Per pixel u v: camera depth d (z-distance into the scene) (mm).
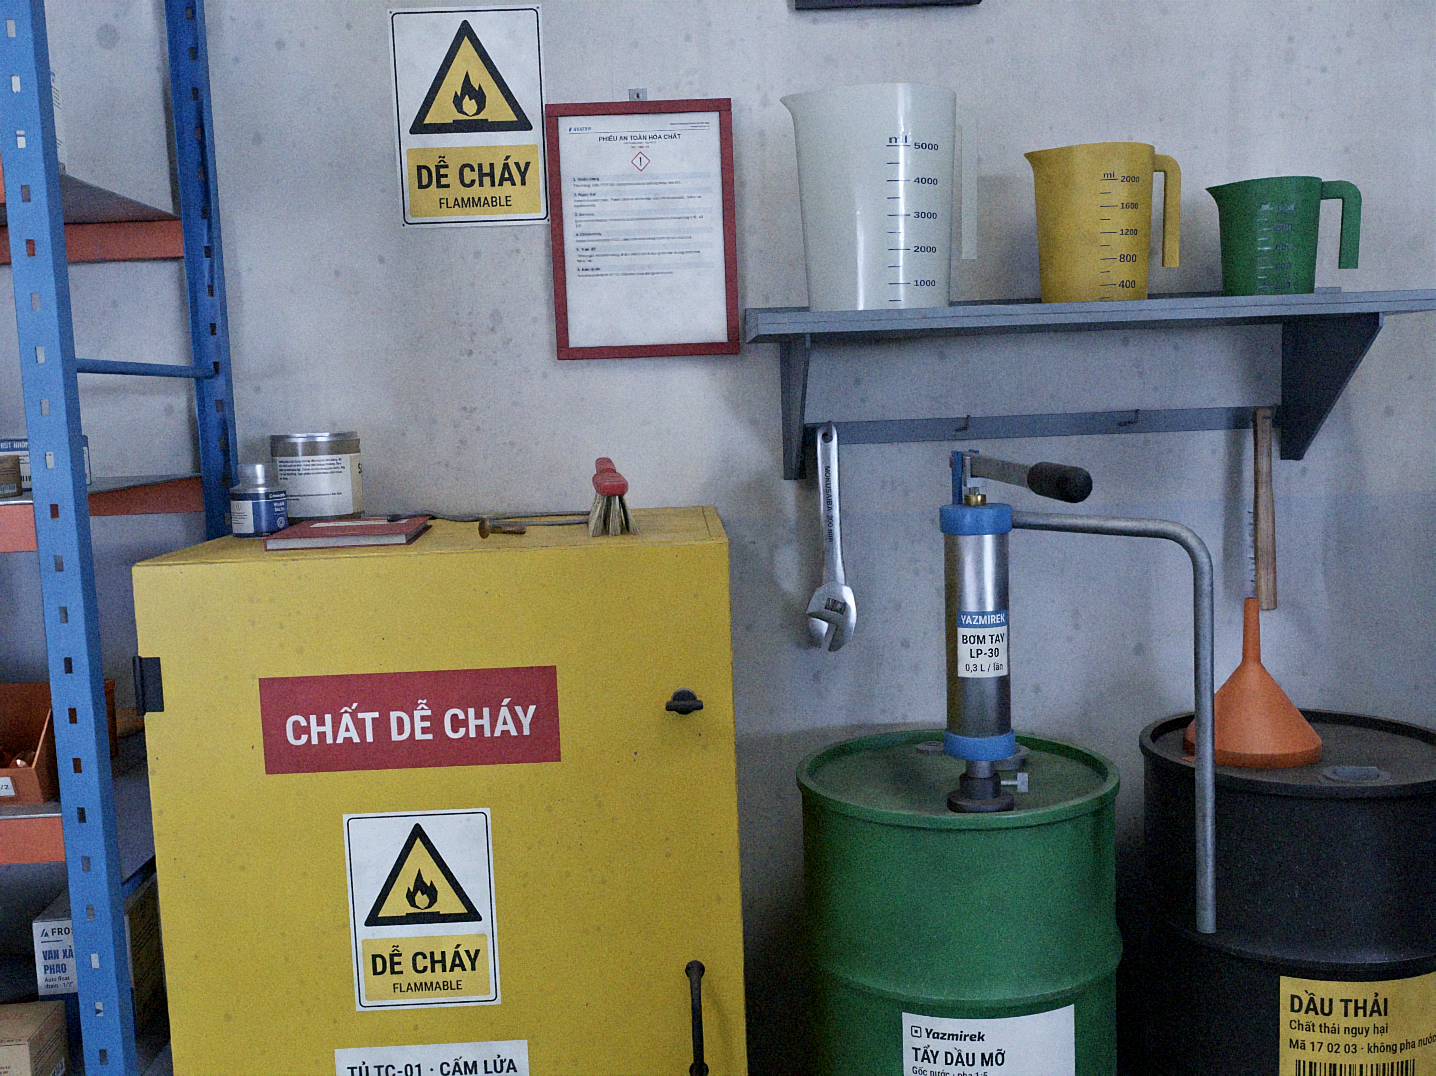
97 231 1731
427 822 1382
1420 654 1878
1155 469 1841
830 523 1783
